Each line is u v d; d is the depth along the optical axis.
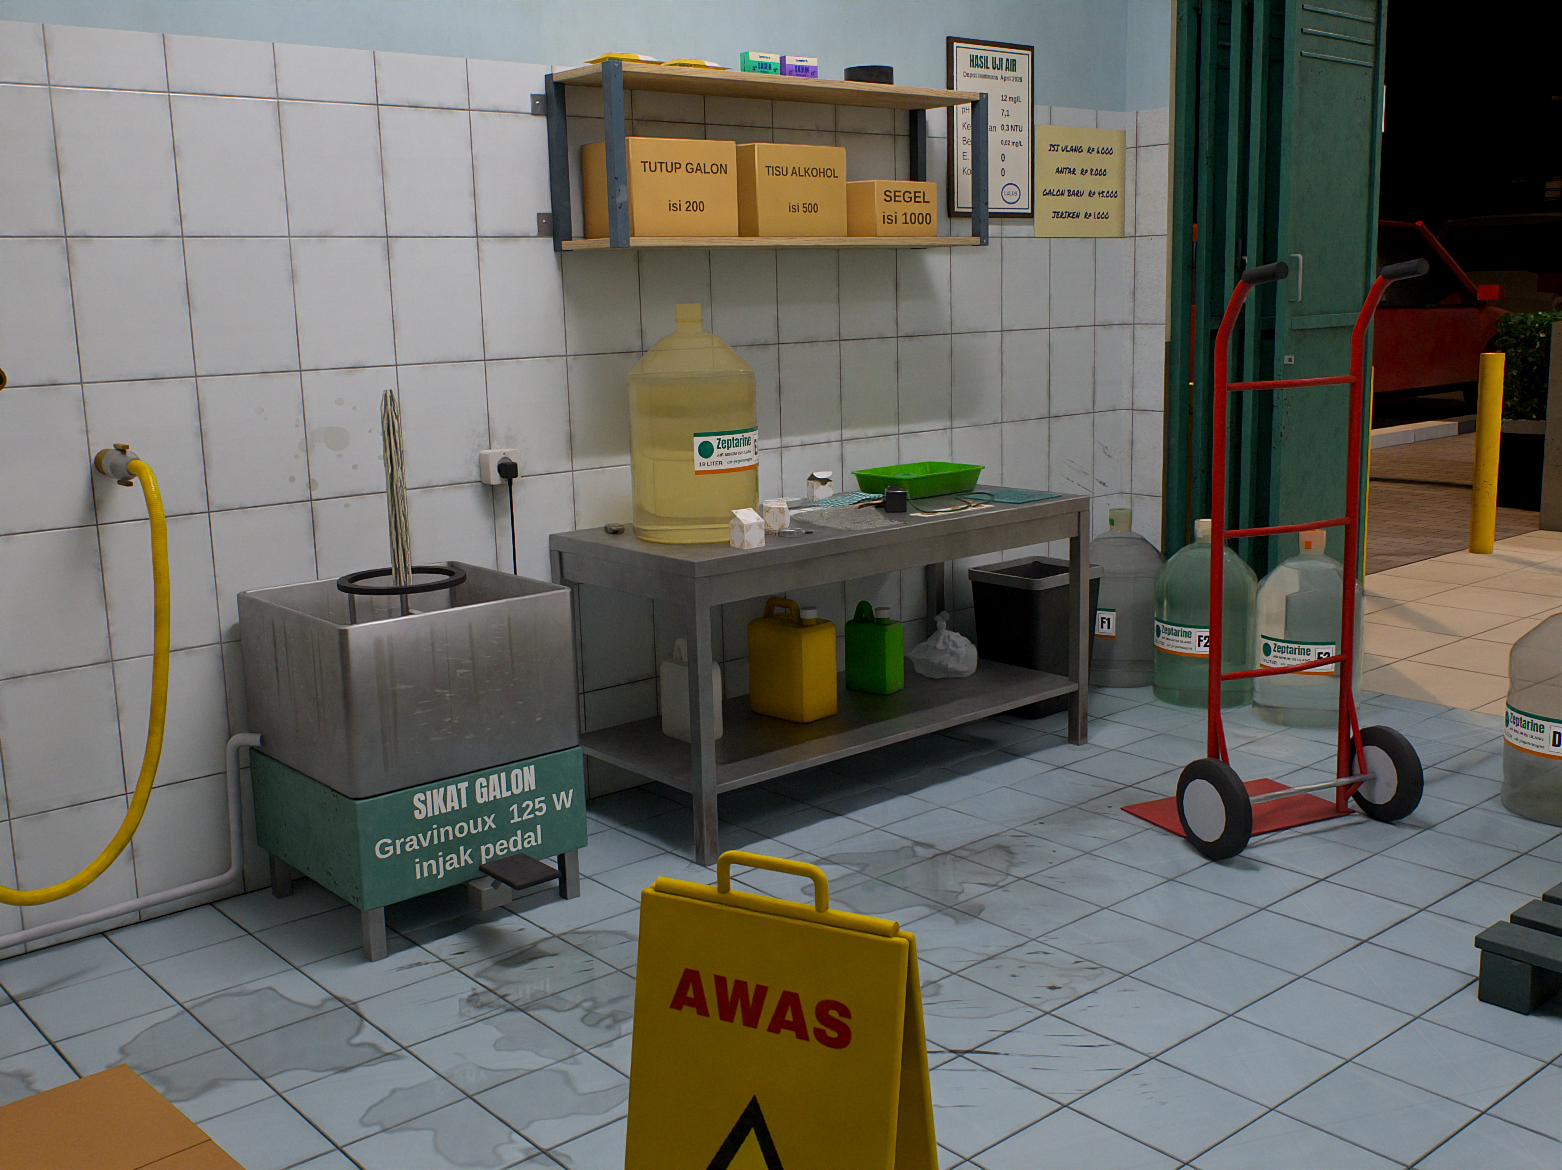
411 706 2.679
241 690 2.986
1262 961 2.620
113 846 2.615
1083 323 4.475
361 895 2.666
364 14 2.979
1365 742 3.270
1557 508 6.777
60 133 2.657
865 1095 1.325
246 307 2.901
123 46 2.706
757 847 3.218
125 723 2.851
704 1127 1.403
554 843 2.908
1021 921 2.810
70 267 2.694
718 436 3.154
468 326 3.204
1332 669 3.899
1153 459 4.576
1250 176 4.302
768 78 3.326
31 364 2.673
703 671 3.049
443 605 3.199
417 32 3.053
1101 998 2.501
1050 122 4.278
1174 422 4.532
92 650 2.797
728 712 3.648
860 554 3.295
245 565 2.961
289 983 2.636
